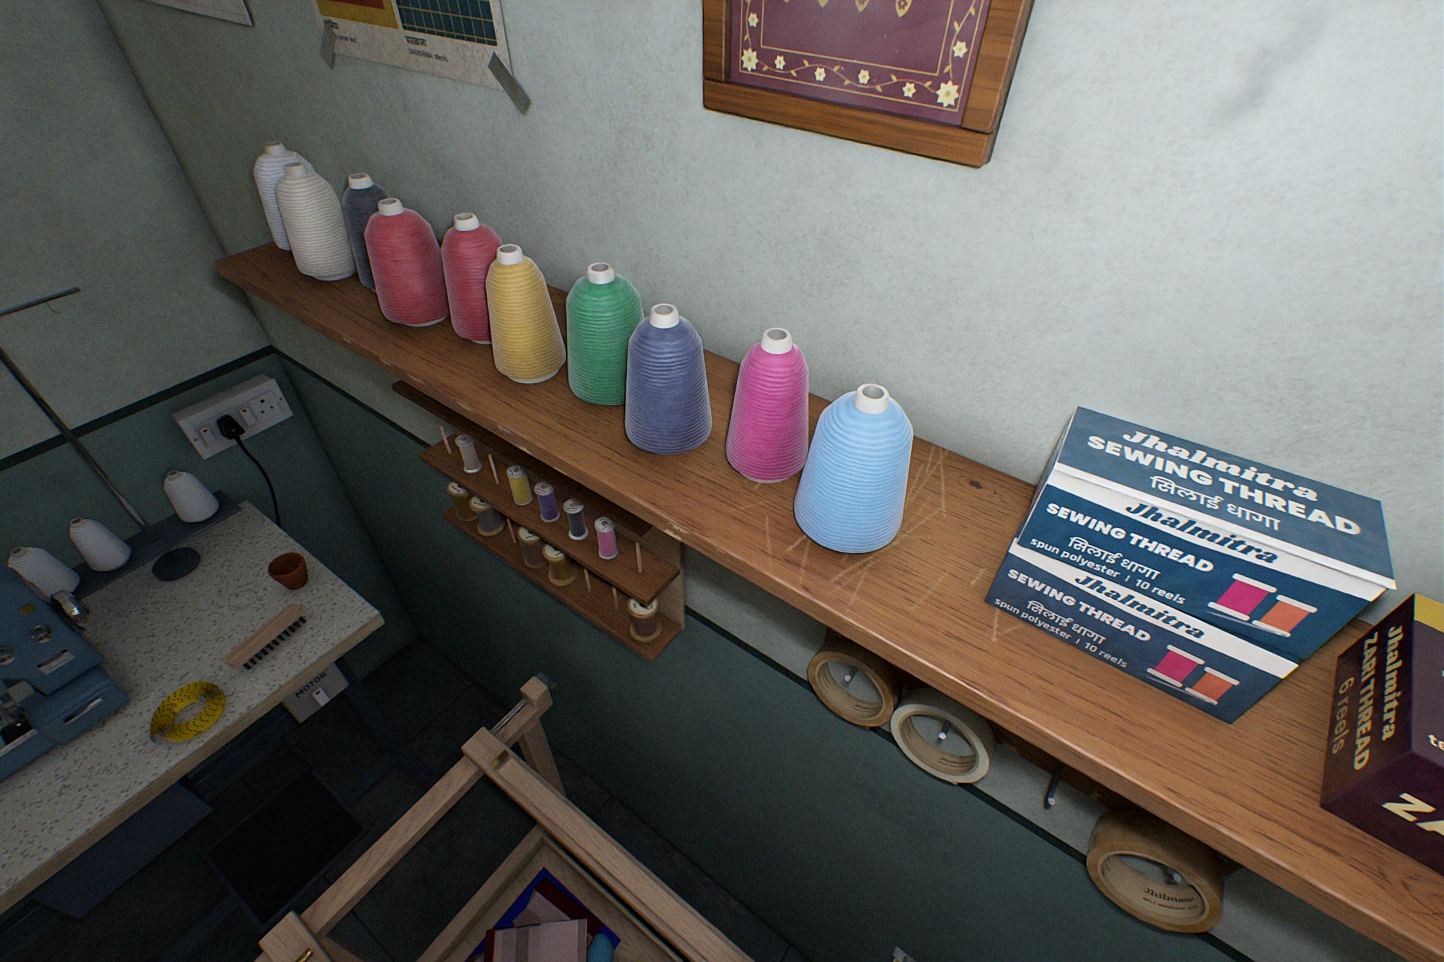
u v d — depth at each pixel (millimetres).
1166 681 358
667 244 572
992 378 460
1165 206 349
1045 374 436
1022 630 392
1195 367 382
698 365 460
